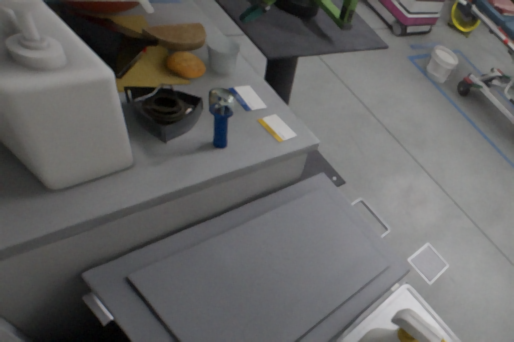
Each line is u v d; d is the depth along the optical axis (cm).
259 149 83.0
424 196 231.6
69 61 48.0
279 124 89.9
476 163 284.2
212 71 88.5
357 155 220.9
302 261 86.1
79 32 68.2
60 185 57.3
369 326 76.0
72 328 78.7
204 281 73.0
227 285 74.8
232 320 71.7
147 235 72.5
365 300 90.0
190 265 73.3
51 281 63.2
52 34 48.8
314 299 82.5
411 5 311.8
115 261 68.0
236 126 83.2
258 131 85.7
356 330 74.0
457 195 249.6
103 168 61.0
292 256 85.5
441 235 220.0
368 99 257.9
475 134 308.3
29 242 53.7
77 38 50.7
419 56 334.4
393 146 243.3
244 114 86.3
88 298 63.3
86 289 71.8
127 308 65.0
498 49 454.7
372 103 257.7
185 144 74.3
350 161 215.0
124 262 68.6
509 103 380.4
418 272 195.4
